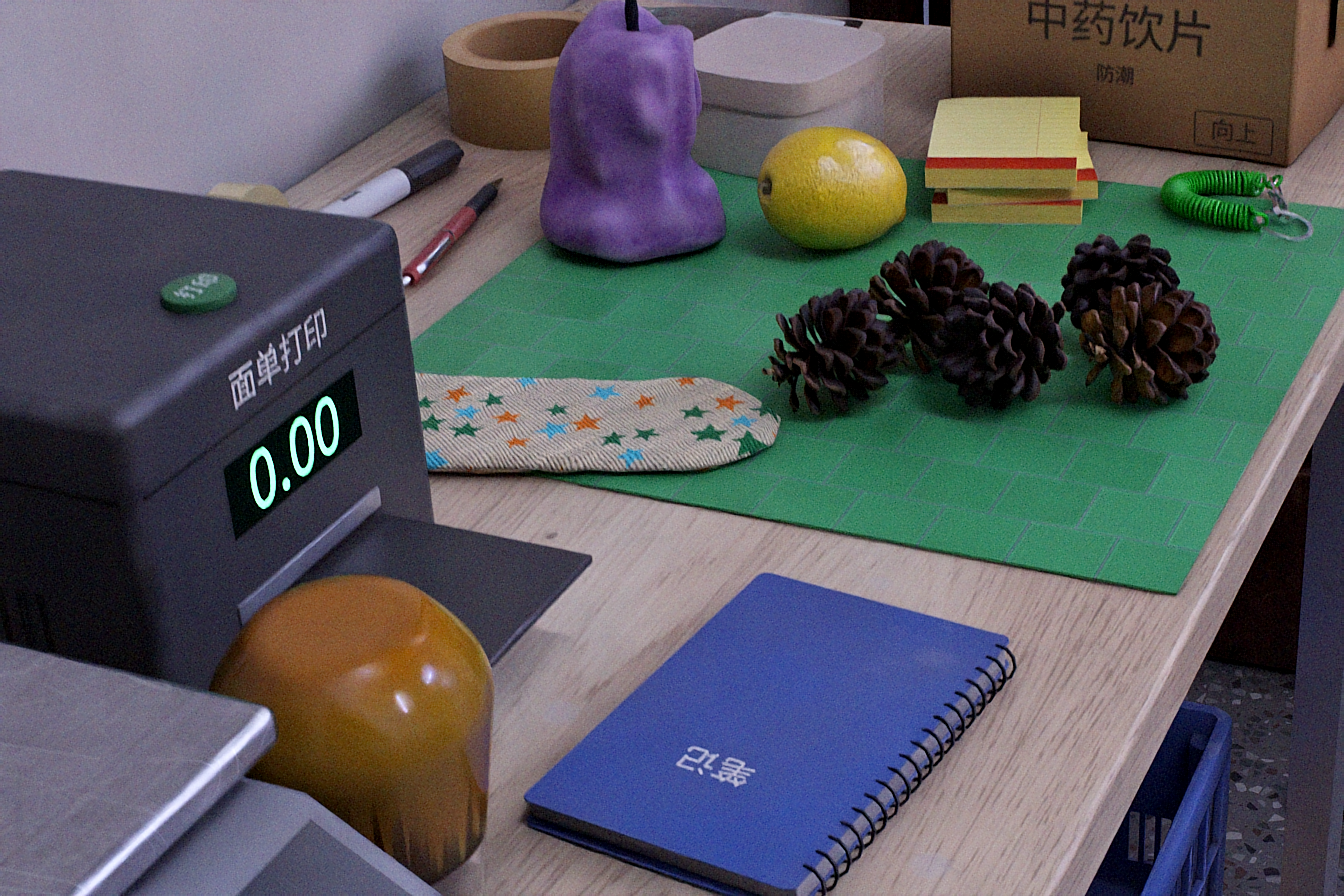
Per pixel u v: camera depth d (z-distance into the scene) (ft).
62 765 2.095
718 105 4.121
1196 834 4.965
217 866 2.069
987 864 2.453
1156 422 3.261
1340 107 4.251
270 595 2.699
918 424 3.302
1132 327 3.226
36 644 2.628
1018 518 3.057
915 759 2.586
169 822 2.034
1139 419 3.272
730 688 2.700
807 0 6.315
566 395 3.394
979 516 3.068
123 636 2.554
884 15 6.549
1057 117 4.031
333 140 4.398
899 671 2.707
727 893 2.429
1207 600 2.880
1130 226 3.857
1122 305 3.273
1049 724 2.663
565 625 2.914
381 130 4.505
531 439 3.279
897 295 3.426
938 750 2.634
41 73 3.648
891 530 3.052
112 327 2.602
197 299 2.621
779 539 3.062
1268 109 4.007
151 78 3.890
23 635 2.631
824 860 2.432
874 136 4.233
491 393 3.414
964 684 2.676
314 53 4.297
